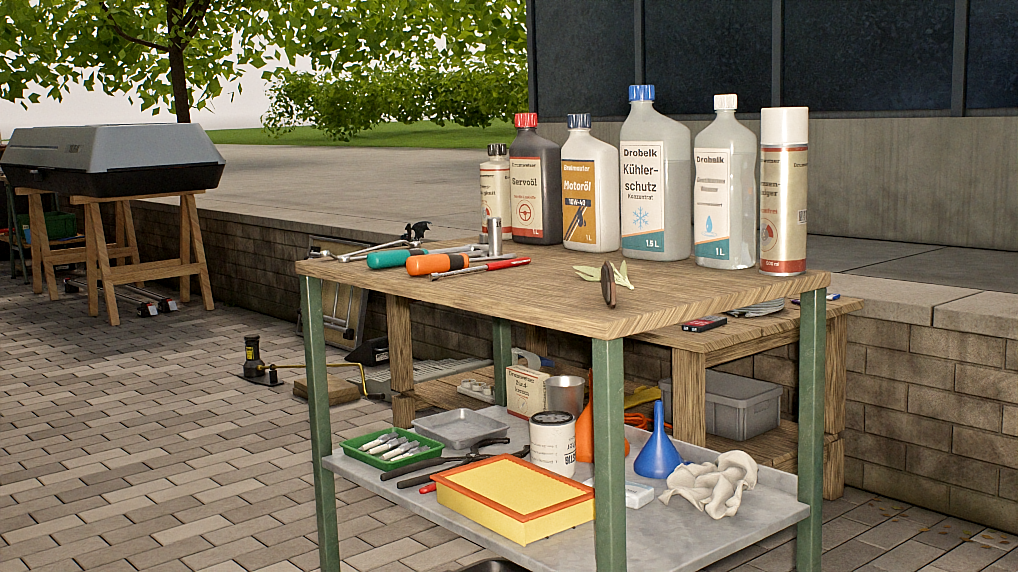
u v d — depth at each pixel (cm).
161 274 569.0
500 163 190.3
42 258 657.6
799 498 152.5
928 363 265.3
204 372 442.9
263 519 280.4
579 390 184.2
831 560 243.6
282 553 258.3
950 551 246.1
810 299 146.1
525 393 195.4
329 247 494.8
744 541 141.5
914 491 273.5
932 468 268.5
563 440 162.4
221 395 405.6
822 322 147.1
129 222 668.0
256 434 356.2
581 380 187.9
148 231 687.0
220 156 560.5
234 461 328.1
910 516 267.1
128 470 323.4
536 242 183.2
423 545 260.2
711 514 147.4
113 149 524.5
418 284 147.9
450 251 171.0
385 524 275.3
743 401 268.9
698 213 152.9
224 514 284.9
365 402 388.7
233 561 255.2
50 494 305.2
